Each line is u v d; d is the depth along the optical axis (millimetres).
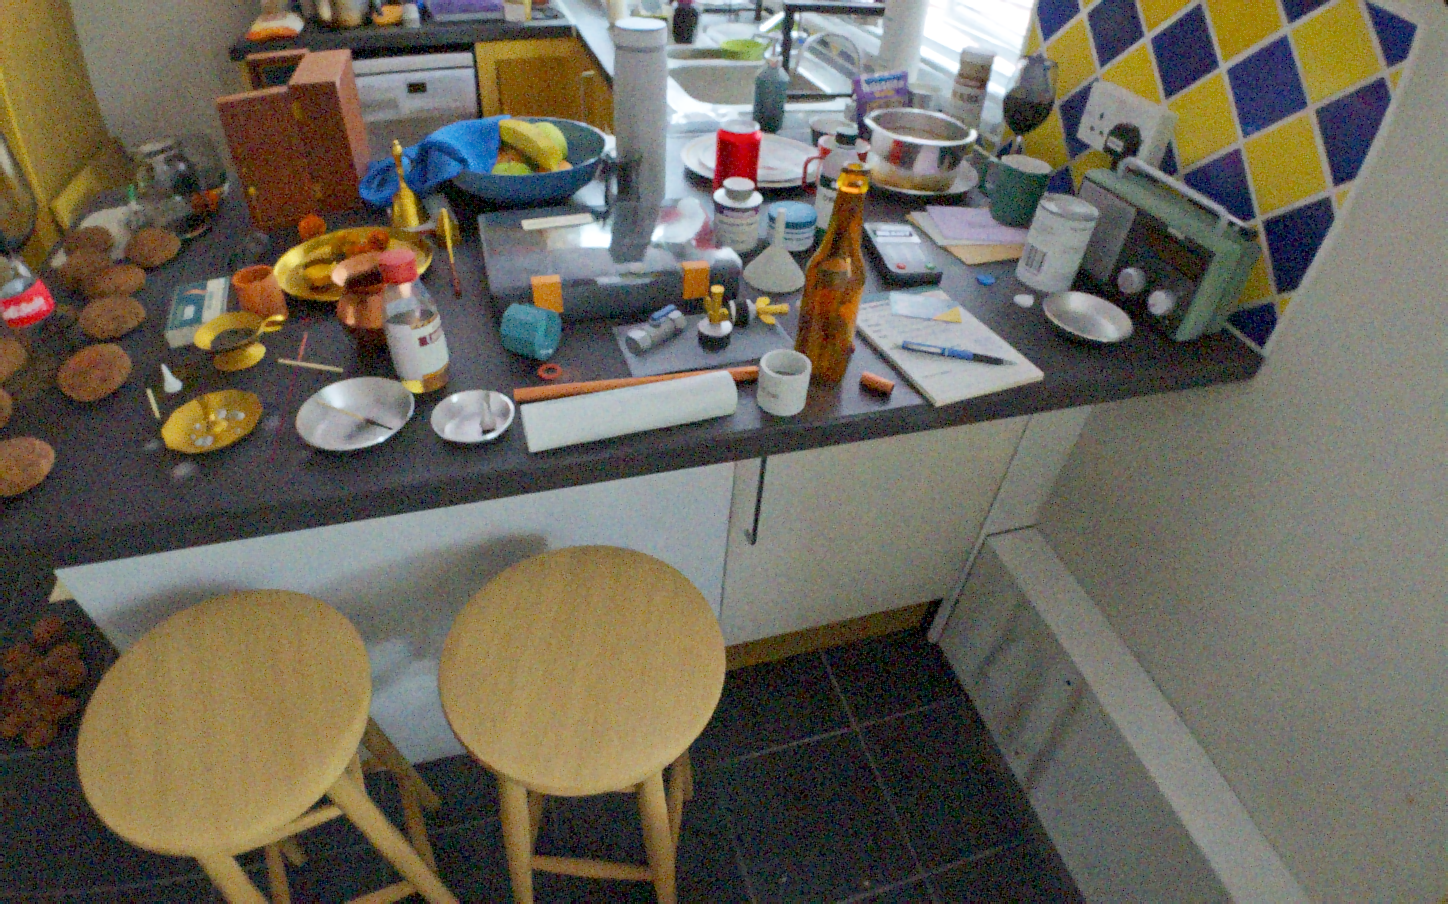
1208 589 1042
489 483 663
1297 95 776
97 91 2173
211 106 2342
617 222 915
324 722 731
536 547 1057
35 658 1383
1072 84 1121
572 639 831
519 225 894
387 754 1073
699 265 836
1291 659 916
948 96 1430
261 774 685
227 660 775
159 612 929
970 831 1327
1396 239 708
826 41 1887
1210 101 894
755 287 923
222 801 660
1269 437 911
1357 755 828
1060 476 1328
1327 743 871
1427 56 615
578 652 820
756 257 988
